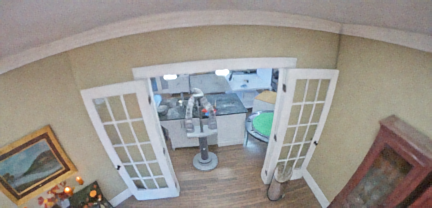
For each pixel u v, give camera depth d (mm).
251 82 5008
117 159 1761
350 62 1415
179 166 3002
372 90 1143
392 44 815
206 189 2483
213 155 3215
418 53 568
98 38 1227
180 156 3273
